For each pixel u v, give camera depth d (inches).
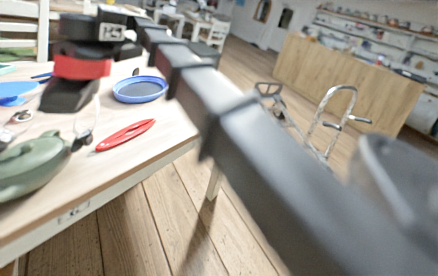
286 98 96.93
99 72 9.71
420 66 117.76
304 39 109.66
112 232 26.34
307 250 2.65
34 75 20.35
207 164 42.39
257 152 3.66
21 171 10.23
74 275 21.78
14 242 10.25
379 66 84.16
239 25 250.45
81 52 9.15
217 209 33.95
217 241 29.45
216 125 4.35
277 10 206.41
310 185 3.31
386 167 4.91
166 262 25.49
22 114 15.05
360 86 89.17
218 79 6.58
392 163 5.21
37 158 10.95
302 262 2.70
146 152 16.03
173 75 6.16
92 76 9.55
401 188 4.16
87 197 12.13
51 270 21.57
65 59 9.21
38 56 36.71
